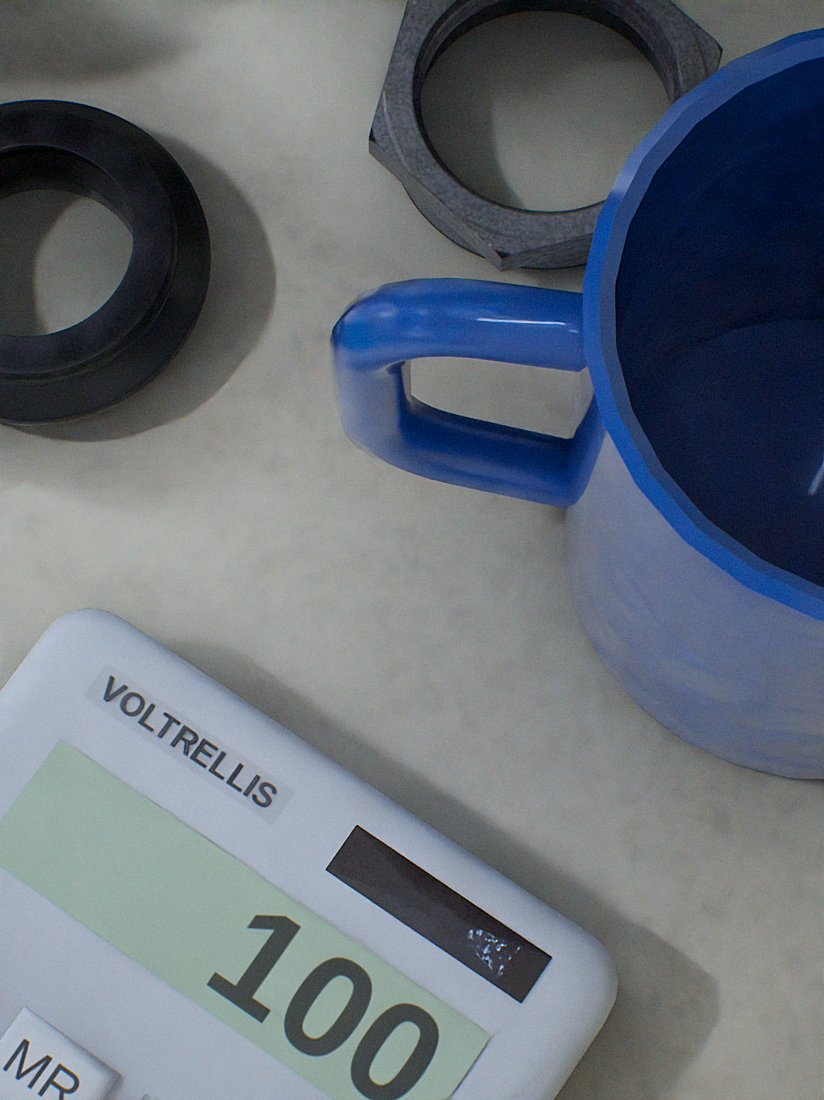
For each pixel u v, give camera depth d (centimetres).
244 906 39.7
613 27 45.6
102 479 43.5
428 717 42.4
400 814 40.1
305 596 43.0
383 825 40.0
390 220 44.8
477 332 35.3
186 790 40.2
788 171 38.3
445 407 43.9
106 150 43.2
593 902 41.6
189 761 40.3
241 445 43.7
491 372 44.0
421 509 43.4
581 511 38.4
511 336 35.3
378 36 45.7
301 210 44.8
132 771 40.3
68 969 39.6
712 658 36.9
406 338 35.6
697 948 41.4
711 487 42.8
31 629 42.8
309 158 45.1
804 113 36.6
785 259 41.3
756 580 33.1
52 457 43.6
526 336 35.4
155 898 39.8
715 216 38.6
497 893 39.7
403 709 42.5
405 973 39.4
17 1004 39.5
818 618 33.0
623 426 33.6
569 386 44.0
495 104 45.4
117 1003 39.5
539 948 39.4
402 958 39.5
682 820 42.0
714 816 42.0
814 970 41.3
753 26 45.7
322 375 44.0
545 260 43.7
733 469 42.9
